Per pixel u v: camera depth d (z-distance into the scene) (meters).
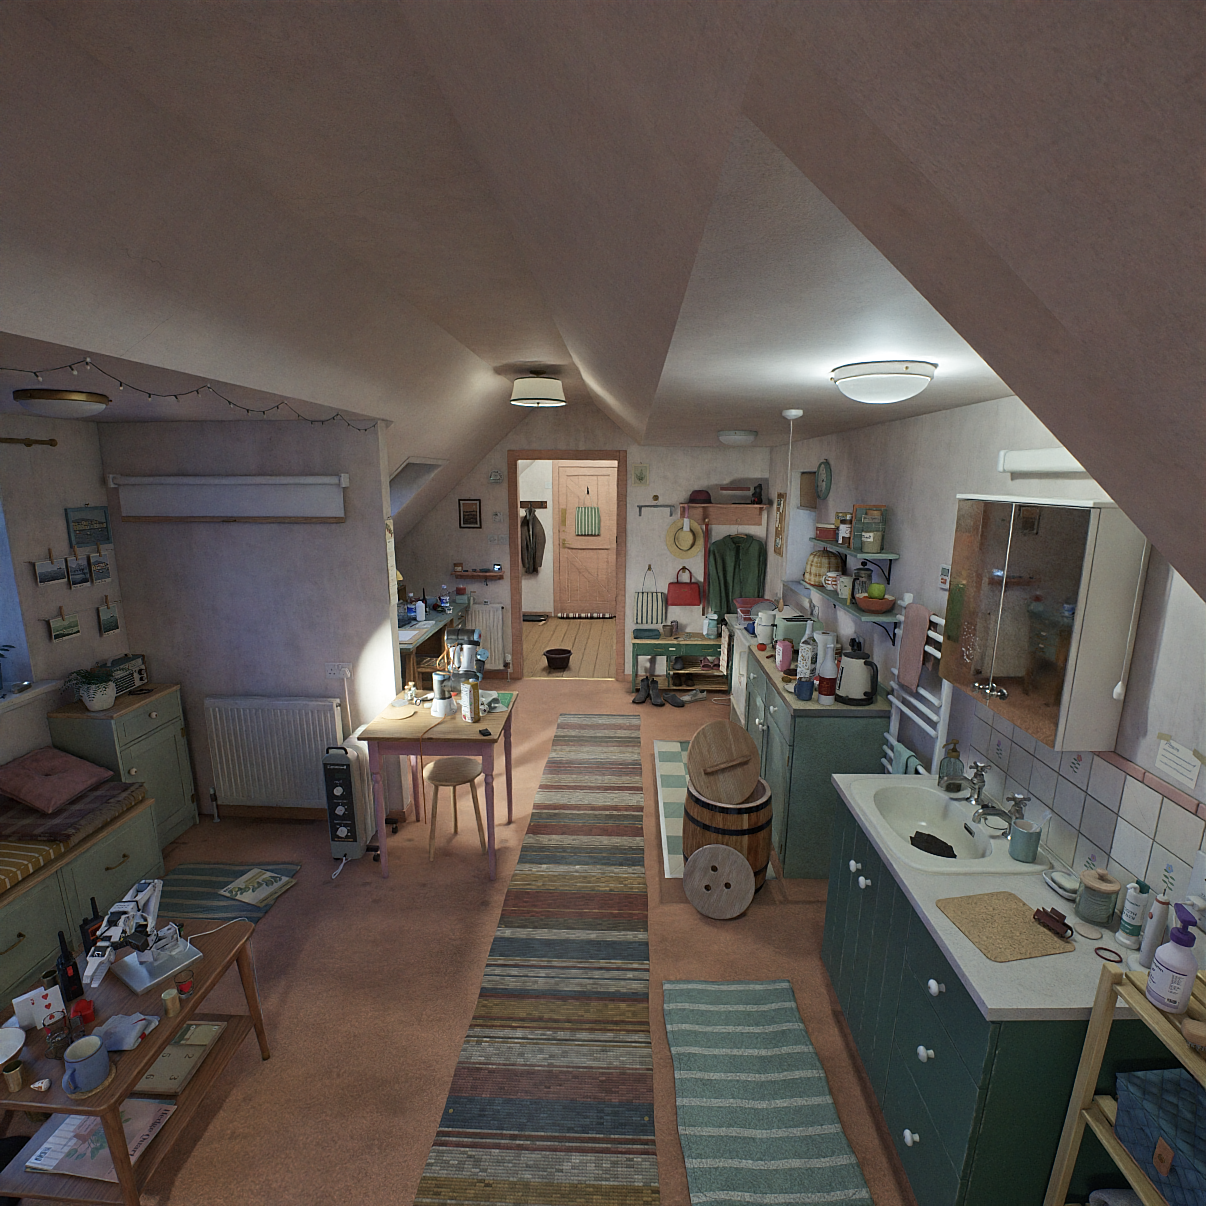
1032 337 0.429
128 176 1.098
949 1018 1.434
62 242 1.103
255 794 3.419
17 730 2.723
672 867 3.136
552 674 6.222
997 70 0.287
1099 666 1.508
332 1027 2.181
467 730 2.911
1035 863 1.700
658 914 2.795
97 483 3.146
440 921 2.734
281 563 3.251
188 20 0.834
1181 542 0.488
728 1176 1.700
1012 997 1.266
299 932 2.646
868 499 3.251
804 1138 1.807
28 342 1.252
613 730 4.843
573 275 1.485
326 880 3.000
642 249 0.929
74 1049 1.405
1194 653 1.328
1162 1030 1.012
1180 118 0.243
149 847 2.906
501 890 2.950
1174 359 0.348
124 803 2.770
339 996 2.317
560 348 3.125
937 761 2.341
